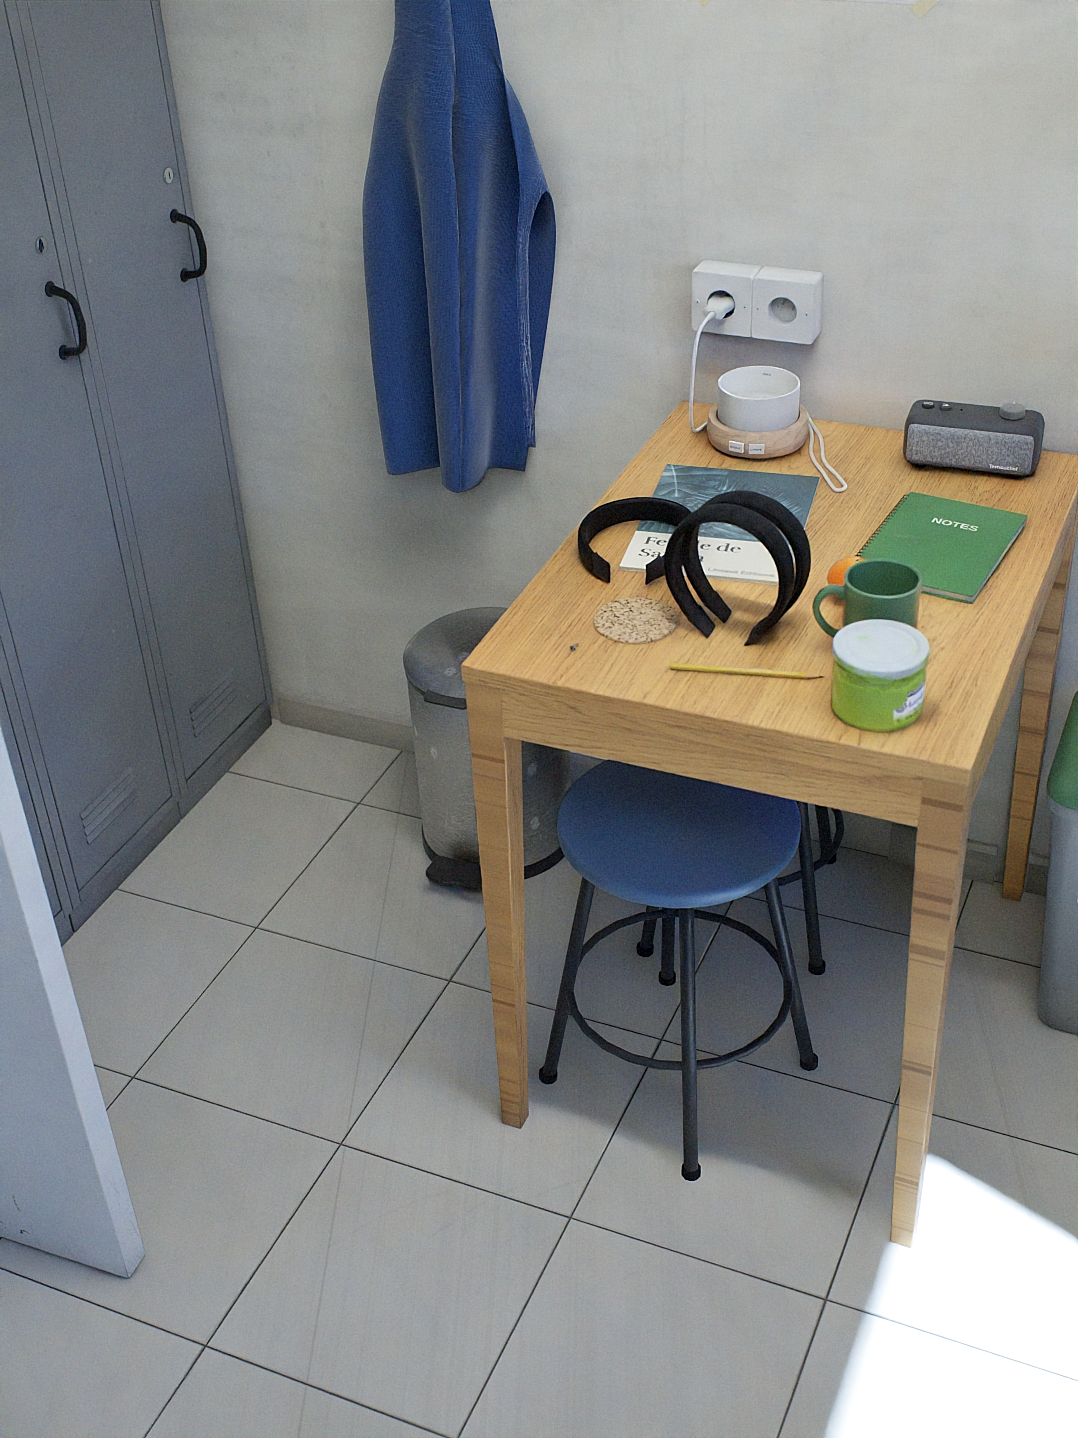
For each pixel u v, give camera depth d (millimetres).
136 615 2654
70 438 2423
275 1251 2175
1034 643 2376
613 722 1865
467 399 2437
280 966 2603
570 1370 2017
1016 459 2173
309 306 2617
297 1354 2051
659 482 2226
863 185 2177
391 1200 2233
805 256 2258
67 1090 1954
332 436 2735
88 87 2314
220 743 2955
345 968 2593
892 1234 2133
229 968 2605
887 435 2318
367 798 2934
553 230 2366
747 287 2268
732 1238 2159
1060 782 2181
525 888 2724
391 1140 2315
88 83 2313
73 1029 1924
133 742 2713
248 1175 2277
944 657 1873
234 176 2545
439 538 2761
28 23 2186
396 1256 2161
